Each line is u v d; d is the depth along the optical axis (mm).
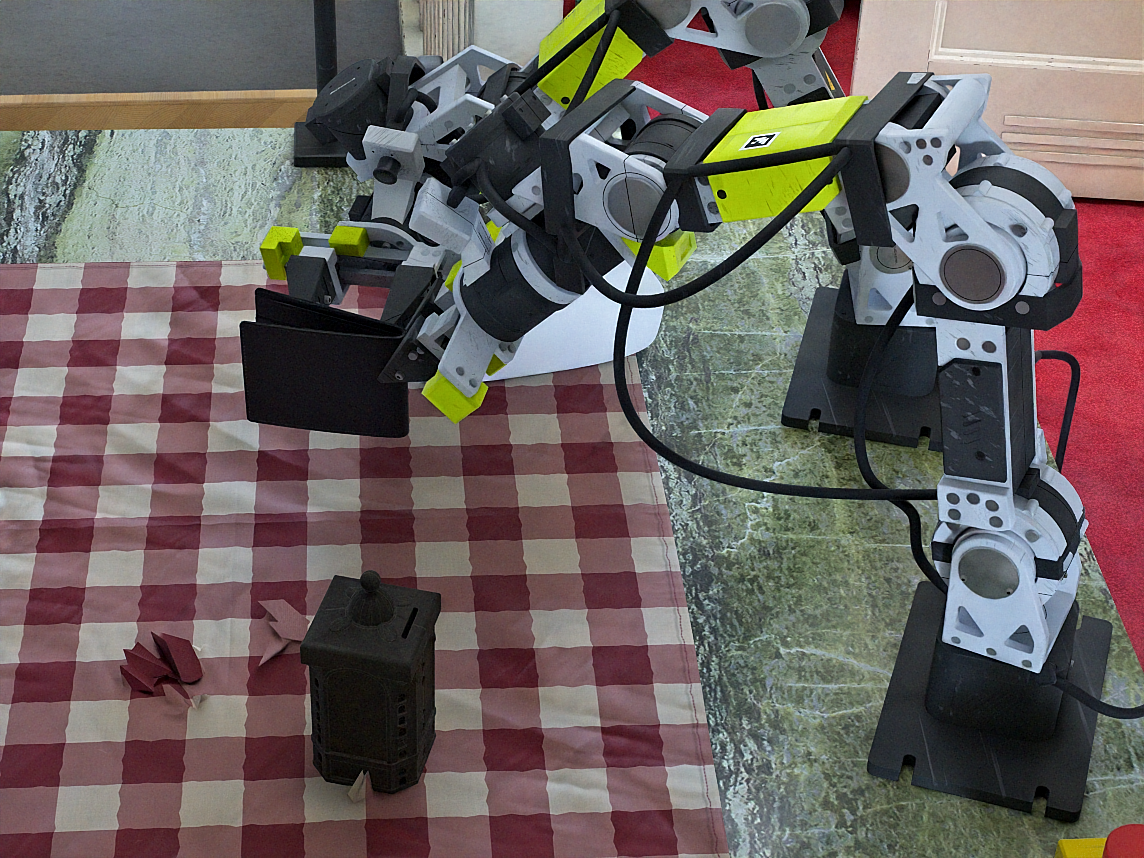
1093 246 3507
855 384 1660
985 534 1301
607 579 1490
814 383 1664
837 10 1491
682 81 3900
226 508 1536
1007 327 1241
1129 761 1371
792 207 1178
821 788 1344
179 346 1690
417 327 1400
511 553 1509
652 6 1475
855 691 1413
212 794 1322
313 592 1470
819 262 1816
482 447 1602
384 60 1555
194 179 1888
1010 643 1333
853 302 1644
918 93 1233
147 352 1682
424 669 1308
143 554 1495
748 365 1696
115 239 1809
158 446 1590
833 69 3954
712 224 1288
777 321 1745
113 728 1364
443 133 1534
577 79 1516
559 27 1556
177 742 1356
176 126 2171
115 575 1477
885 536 1538
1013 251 1194
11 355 1673
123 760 1342
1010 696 1353
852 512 1558
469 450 1598
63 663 1408
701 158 1258
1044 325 1213
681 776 1347
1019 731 1365
